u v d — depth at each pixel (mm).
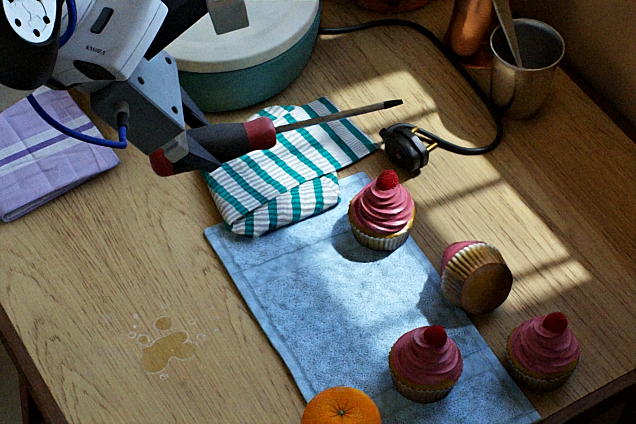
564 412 1222
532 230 1350
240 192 1345
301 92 1458
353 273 1305
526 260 1327
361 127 1429
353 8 1543
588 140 1428
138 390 1221
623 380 1245
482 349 1256
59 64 982
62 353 1243
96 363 1237
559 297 1300
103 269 1303
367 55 1496
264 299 1282
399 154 1377
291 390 1226
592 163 1408
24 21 884
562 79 1483
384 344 1255
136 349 1248
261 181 1358
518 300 1297
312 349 1249
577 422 1234
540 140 1426
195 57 1362
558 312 1195
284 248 1321
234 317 1274
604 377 1246
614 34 1425
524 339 1209
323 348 1250
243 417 1207
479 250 1252
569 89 1474
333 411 1147
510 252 1332
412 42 1511
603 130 1438
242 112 1437
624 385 1241
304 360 1241
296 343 1253
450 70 1486
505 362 1252
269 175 1364
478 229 1349
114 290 1288
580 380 1243
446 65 1491
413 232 1344
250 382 1230
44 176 1350
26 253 1312
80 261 1308
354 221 1306
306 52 1433
